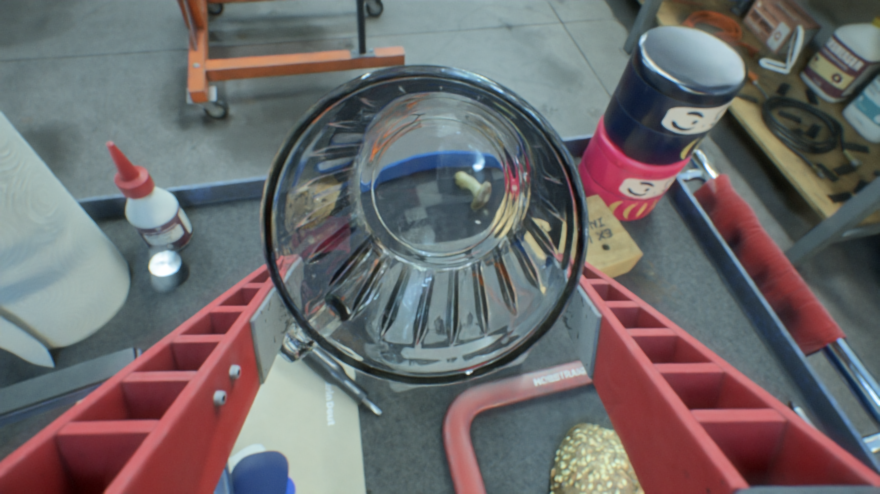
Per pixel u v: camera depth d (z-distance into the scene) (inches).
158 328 18.52
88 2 80.46
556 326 20.04
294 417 17.13
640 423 3.57
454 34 84.79
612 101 20.13
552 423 17.84
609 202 22.43
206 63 65.55
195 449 3.26
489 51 82.94
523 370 18.86
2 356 17.47
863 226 59.21
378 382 18.11
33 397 10.34
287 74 68.44
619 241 20.86
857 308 60.11
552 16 90.67
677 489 3.06
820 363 55.47
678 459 3.04
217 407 3.60
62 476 2.97
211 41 77.80
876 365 55.97
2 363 17.34
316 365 17.39
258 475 16.03
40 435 2.87
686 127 18.31
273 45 78.66
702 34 18.93
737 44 77.40
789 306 21.40
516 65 81.43
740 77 17.58
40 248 14.68
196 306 19.15
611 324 4.13
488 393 17.79
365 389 17.92
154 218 18.56
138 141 64.87
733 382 3.42
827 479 2.78
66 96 68.25
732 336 20.51
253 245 20.92
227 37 78.73
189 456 3.18
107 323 18.46
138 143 64.68
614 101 19.90
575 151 25.86
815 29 74.34
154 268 18.84
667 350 4.03
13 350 17.06
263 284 4.91
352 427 17.12
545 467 16.97
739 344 20.33
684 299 21.33
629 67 18.72
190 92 62.42
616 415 4.02
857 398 19.25
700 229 23.13
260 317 4.42
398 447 16.91
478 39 84.59
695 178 25.02
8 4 78.26
